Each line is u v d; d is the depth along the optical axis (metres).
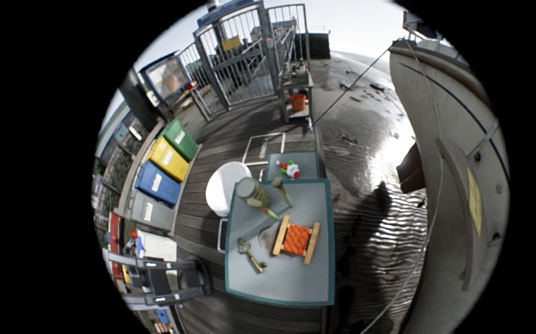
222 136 1.521
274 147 1.284
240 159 1.259
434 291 0.173
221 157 1.317
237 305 0.628
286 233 0.337
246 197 0.274
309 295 0.254
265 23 0.439
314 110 1.572
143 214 0.484
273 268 0.295
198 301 0.578
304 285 0.269
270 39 0.741
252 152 1.285
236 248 0.323
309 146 1.250
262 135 1.395
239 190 0.280
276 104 1.754
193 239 0.895
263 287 0.269
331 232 0.333
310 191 0.386
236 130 1.530
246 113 1.736
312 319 0.575
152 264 0.241
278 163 0.788
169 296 0.219
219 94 1.522
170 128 0.799
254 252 0.317
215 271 0.765
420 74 0.218
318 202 0.369
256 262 0.296
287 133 1.369
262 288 0.268
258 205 0.204
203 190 1.135
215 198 0.769
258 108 1.763
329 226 0.340
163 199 0.828
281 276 0.284
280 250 0.317
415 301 0.317
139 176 0.467
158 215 0.717
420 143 0.575
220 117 1.860
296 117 1.397
